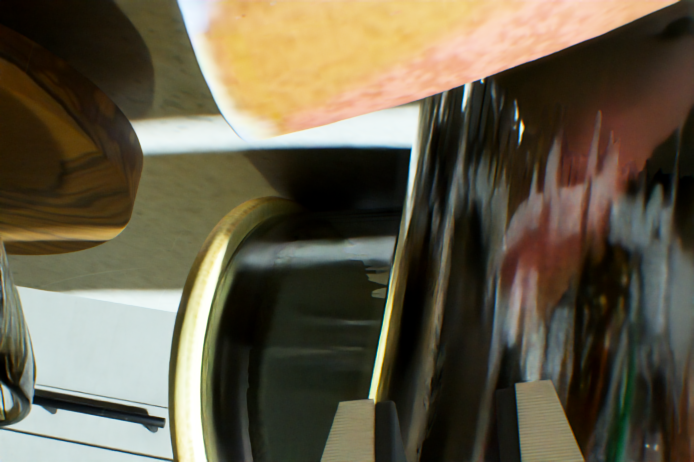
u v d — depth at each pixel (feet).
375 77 0.724
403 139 1.326
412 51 0.711
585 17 0.726
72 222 1.397
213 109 1.354
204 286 1.346
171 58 1.278
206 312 1.345
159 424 5.844
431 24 0.698
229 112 0.734
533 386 0.482
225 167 1.471
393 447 0.480
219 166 1.472
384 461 0.477
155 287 1.864
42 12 1.249
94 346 6.154
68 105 1.190
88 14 1.235
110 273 1.851
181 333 1.333
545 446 0.464
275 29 0.692
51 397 5.948
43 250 1.490
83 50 1.299
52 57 1.178
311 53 0.703
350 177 1.428
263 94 0.723
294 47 0.699
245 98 0.724
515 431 0.473
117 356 6.127
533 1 0.700
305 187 1.474
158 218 1.640
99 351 6.145
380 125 1.310
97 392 6.097
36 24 1.271
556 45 0.749
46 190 1.335
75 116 1.196
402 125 1.301
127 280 1.862
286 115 0.744
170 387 1.333
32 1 1.234
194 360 1.328
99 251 1.784
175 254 1.736
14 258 1.878
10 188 1.349
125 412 5.877
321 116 0.755
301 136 1.367
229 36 0.693
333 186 1.456
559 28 0.728
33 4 1.239
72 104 1.193
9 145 1.255
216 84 0.715
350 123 1.320
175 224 1.646
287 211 1.470
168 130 1.418
